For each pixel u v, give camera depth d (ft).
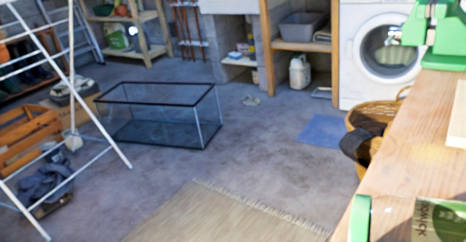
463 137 1.565
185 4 11.351
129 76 11.879
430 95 2.043
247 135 7.503
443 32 2.335
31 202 5.877
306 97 8.693
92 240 5.418
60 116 8.583
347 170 6.046
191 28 11.983
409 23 2.432
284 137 7.235
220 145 7.303
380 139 4.724
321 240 4.796
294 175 6.123
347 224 1.290
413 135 1.720
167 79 11.130
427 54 2.460
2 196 6.767
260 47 8.739
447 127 1.740
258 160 6.657
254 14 8.389
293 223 5.163
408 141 1.683
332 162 6.296
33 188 5.876
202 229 5.283
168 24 11.891
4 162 7.836
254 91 9.428
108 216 5.851
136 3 12.522
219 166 6.659
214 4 8.788
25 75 11.483
